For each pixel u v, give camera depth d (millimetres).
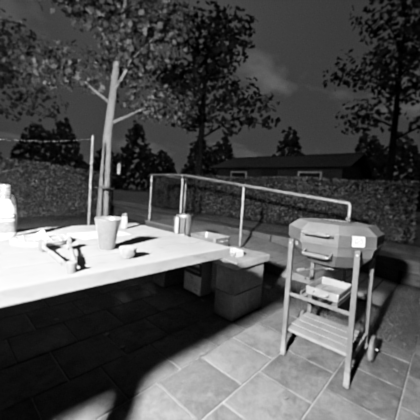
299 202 5648
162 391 1226
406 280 3090
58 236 941
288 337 1770
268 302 2321
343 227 1357
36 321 1754
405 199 4392
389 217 4530
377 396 1289
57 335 1611
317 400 1235
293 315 2101
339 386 1339
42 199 6725
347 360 1324
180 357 1481
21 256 727
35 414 1060
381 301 2515
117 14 6207
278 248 3968
